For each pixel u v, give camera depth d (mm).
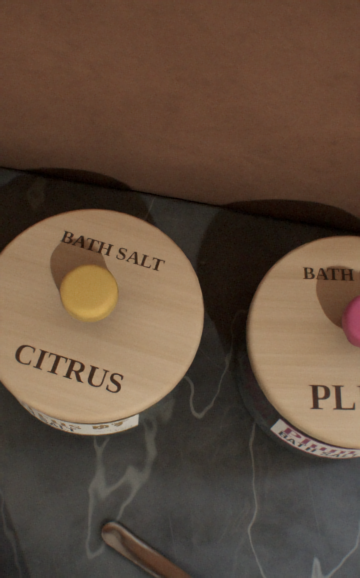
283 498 403
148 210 465
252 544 393
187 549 390
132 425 391
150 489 401
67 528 390
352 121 368
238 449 412
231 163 426
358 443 350
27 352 356
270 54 333
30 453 404
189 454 409
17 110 413
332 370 362
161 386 354
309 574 388
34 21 340
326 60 330
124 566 385
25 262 374
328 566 391
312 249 386
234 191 455
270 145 402
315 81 345
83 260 376
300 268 381
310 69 338
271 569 388
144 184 467
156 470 405
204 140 409
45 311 364
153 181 461
